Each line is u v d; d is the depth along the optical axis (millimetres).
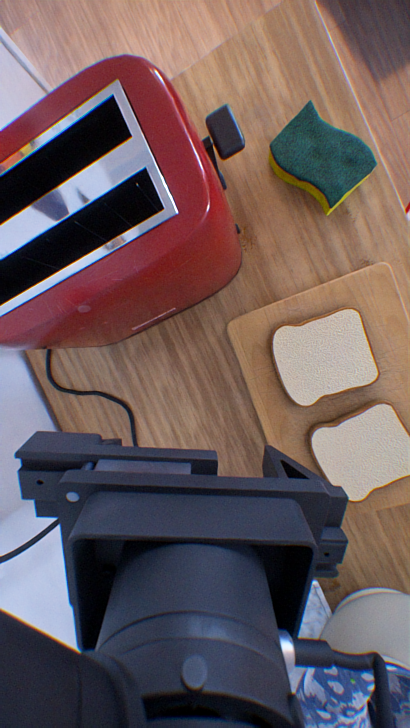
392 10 1063
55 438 131
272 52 349
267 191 367
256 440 404
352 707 259
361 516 389
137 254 212
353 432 351
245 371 381
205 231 211
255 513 103
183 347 409
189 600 77
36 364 456
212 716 80
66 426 458
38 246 238
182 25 1200
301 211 362
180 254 214
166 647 68
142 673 64
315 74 343
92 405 446
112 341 389
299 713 67
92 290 222
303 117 327
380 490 365
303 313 360
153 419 429
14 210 265
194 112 373
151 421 430
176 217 204
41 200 220
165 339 413
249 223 375
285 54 347
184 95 373
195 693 61
